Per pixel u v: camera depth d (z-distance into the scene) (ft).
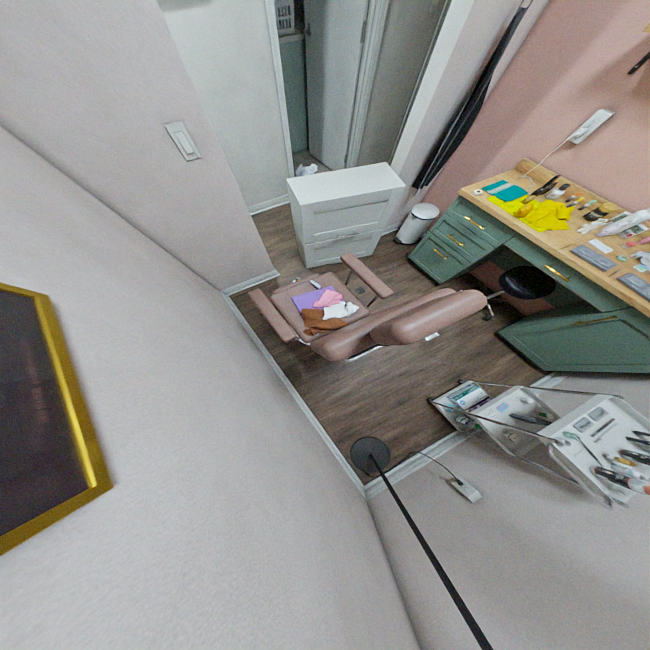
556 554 1.985
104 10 1.447
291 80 6.146
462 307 1.110
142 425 0.967
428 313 1.100
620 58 2.480
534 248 3.353
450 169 4.696
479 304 1.133
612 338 3.293
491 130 3.760
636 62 2.423
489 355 5.073
